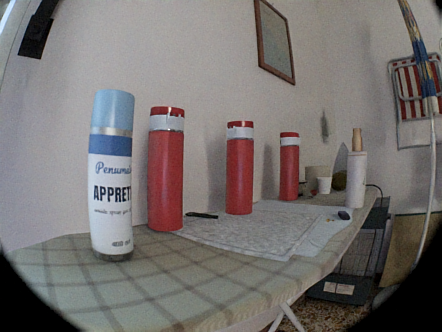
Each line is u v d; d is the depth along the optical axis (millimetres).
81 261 187
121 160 240
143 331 99
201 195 597
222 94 700
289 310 403
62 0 374
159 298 149
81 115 406
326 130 1353
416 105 1026
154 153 372
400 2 880
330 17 1631
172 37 591
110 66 461
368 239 875
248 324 661
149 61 534
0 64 278
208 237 329
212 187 627
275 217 445
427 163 937
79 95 406
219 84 696
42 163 334
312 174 791
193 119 611
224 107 699
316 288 976
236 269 220
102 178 224
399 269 818
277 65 952
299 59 1171
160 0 572
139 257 236
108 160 229
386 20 1233
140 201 473
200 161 610
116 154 236
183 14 627
